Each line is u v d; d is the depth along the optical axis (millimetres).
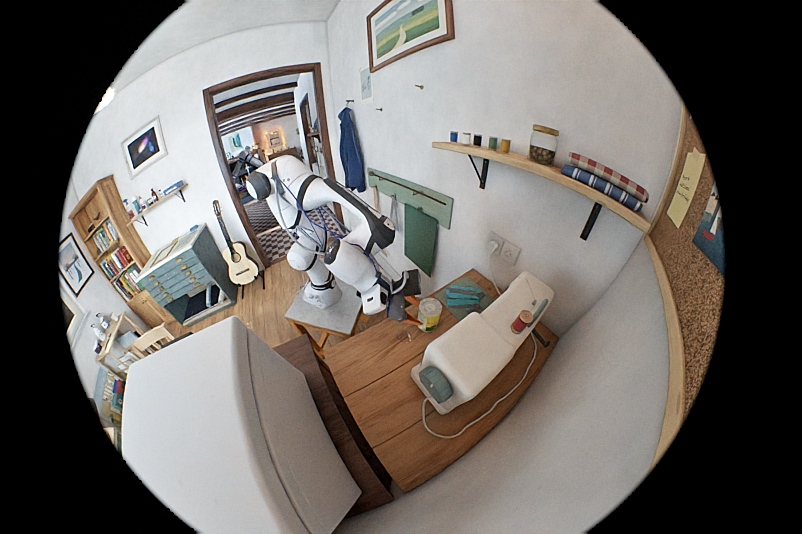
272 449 147
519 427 248
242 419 142
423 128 764
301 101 2579
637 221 153
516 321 292
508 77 338
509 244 640
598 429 71
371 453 502
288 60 958
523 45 224
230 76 756
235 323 261
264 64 865
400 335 622
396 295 529
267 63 874
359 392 472
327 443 313
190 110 705
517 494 77
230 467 83
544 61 217
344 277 435
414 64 576
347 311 888
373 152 1253
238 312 1554
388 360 552
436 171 832
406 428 387
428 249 1111
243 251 1612
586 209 344
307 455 207
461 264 948
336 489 180
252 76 878
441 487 203
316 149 2667
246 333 286
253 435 136
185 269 1082
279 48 822
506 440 238
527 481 88
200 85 620
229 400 155
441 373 278
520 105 369
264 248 2458
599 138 225
